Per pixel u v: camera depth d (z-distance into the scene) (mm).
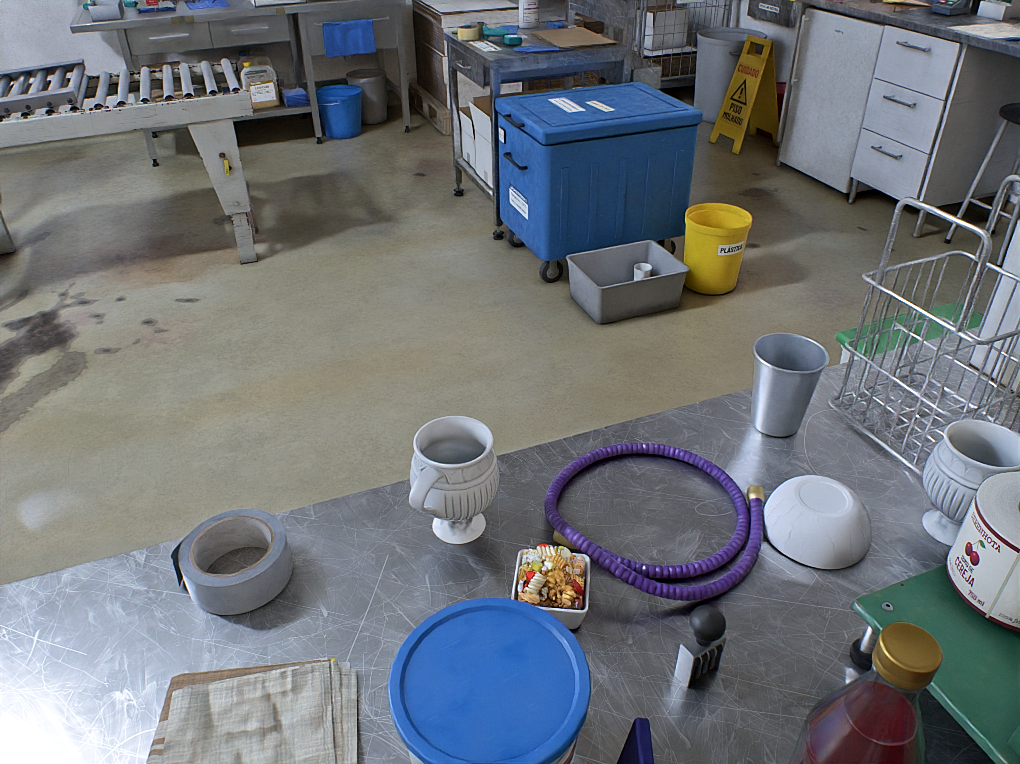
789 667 737
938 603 704
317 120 4693
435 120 5077
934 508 909
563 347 2837
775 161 4447
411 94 5407
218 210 3932
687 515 905
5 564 1999
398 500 931
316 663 734
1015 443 817
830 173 3989
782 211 3850
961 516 817
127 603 806
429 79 5095
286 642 766
